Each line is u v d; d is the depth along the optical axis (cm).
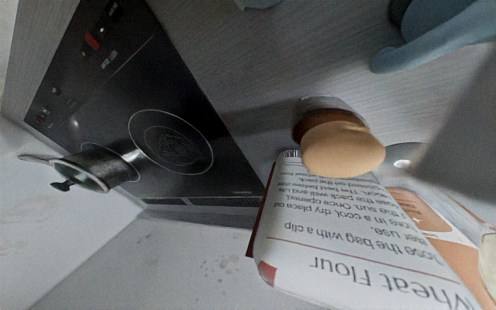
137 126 28.1
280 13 12.7
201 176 34.0
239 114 20.5
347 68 13.9
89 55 20.3
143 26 16.0
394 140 17.1
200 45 16.1
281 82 16.3
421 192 20.8
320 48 13.5
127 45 18.0
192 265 34.7
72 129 36.1
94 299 35.3
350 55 13.2
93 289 38.1
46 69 25.2
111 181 37.9
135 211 66.0
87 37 18.6
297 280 7.5
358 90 14.8
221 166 29.3
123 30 16.9
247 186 31.5
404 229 8.7
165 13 15.0
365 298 6.5
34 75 27.1
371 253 7.6
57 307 36.8
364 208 10.2
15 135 44.2
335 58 13.7
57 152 50.3
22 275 39.8
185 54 17.1
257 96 18.1
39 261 42.5
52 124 37.1
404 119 15.4
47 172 47.6
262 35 14.0
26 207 42.8
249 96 18.4
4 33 47.2
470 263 12.5
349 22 11.9
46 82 26.9
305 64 14.6
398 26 11.3
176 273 34.2
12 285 38.3
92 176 33.7
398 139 16.9
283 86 16.5
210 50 16.1
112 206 59.6
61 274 45.2
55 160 32.9
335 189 12.2
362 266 7.1
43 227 44.5
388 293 6.4
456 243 13.9
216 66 17.1
